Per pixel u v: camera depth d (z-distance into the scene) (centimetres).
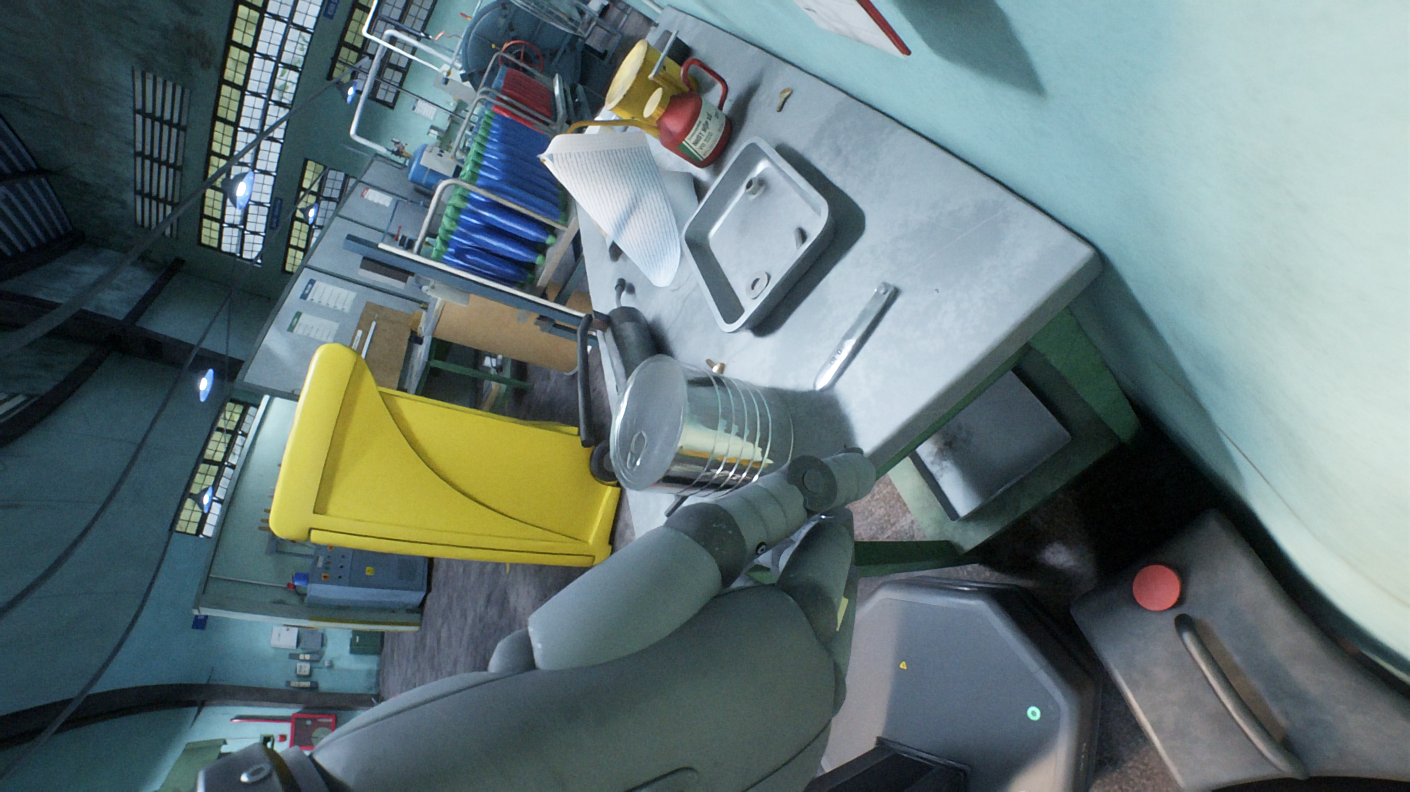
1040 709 59.1
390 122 875.7
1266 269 10.7
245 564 401.9
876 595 85.6
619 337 54.7
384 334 364.9
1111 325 40.1
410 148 925.2
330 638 664.4
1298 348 11.8
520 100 241.6
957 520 81.1
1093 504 82.2
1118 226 19.2
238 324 915.6
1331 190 6.4
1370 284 7.1
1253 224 9.8
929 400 29.6
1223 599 41.7
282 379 286.0
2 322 588.6
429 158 506.4
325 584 403.9
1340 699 31.6
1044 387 79.4
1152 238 16.9
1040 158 20.3
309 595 409.4
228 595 370.3
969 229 30.5
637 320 57.4
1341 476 14.6
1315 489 18.6
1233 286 13.5
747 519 11.2
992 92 18.0
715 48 71.7
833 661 10.7
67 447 547.1
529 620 8.5
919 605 78.8
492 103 239.3
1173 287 19.1
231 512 424.1
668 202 58.1
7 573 449.7
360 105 463.3
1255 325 13.9
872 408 32.7
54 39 568.8
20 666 418.0
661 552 9.6
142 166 711.9
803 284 41.4
